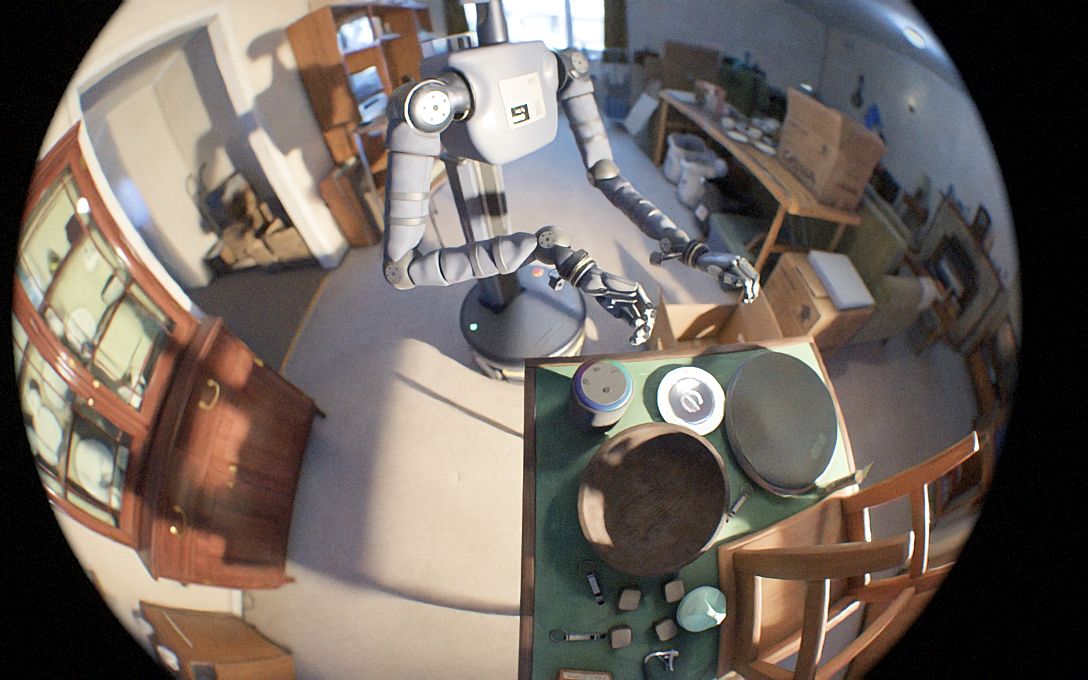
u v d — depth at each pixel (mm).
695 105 1632
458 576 862
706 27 2473
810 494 355
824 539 271
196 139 1568
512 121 582
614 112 3033
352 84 1508
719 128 1341
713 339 1347
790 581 249
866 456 760
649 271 1684
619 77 3424
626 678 226
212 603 438
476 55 457
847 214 804
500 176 897
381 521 1006
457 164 776
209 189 2073
